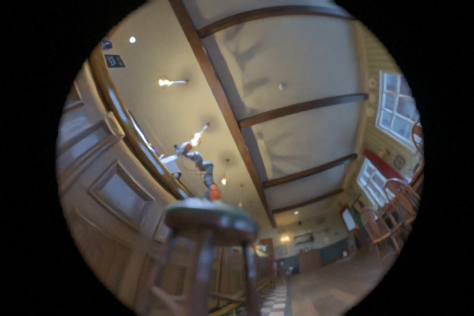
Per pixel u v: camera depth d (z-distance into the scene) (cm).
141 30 67.1
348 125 186.7
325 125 196.5
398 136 76.9
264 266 217.7
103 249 14.3
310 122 196.9
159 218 49.8
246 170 280.4
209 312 34.2
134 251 26.7
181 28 88.4
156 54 111.8
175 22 77.4
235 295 71.8
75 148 12.7
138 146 41.3
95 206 18.5
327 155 244.3
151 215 45.5
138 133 41.4
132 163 42.9
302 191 335.2
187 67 139.4
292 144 231.4
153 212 47.5
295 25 83.8
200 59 120.7
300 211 428.1
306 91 160.0
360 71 102.6
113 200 28.2
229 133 221.4
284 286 136.8
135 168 44.3
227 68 145.5
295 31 91.8
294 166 269.4
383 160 120.1
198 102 182.0
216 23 84.3
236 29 99.9
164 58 120.9
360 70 101.3
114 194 29.6
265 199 326.5
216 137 227.2
